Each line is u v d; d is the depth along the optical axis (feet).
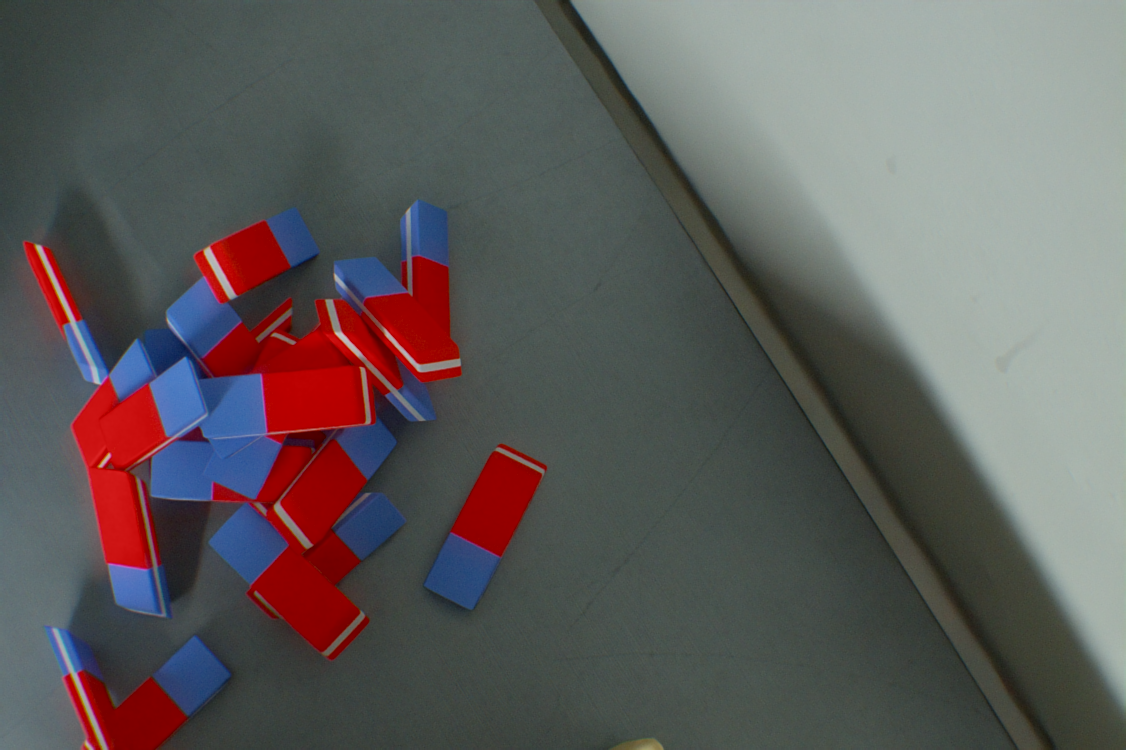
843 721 1.982
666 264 2.093
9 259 2.096
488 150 2.123
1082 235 1.188
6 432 2.052
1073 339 1.305
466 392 2.061
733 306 2.083
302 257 2.061
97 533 2.027
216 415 1.870
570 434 2.051
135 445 1.894
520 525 2.029
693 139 2.030
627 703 1.986
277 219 2.048
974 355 1.537
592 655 1.998
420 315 1.981
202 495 1.931
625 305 2.083
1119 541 1.445
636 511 2.032
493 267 2.093
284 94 2.139
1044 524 1.609
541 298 2.085
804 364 2.136
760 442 2.049
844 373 1.985
